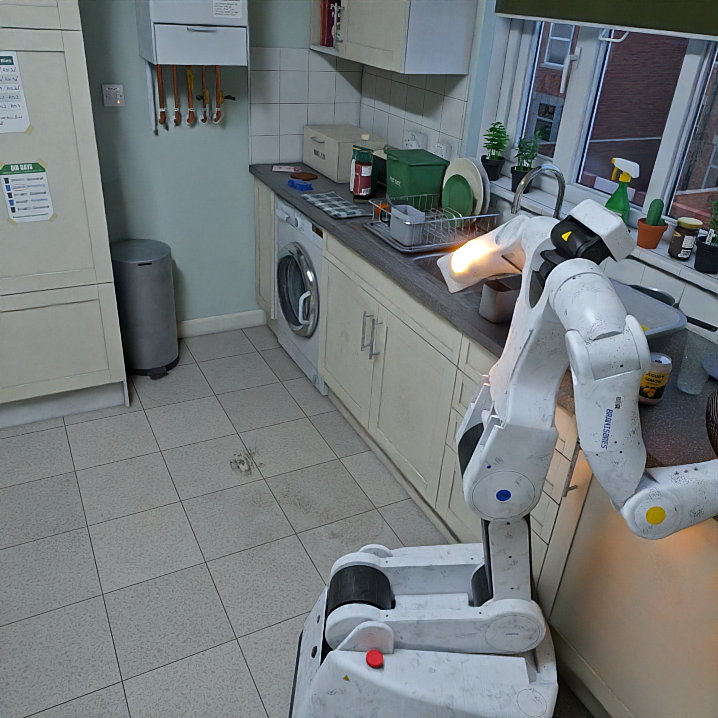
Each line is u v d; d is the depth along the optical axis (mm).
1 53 2163
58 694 1797
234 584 2162
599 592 1653
